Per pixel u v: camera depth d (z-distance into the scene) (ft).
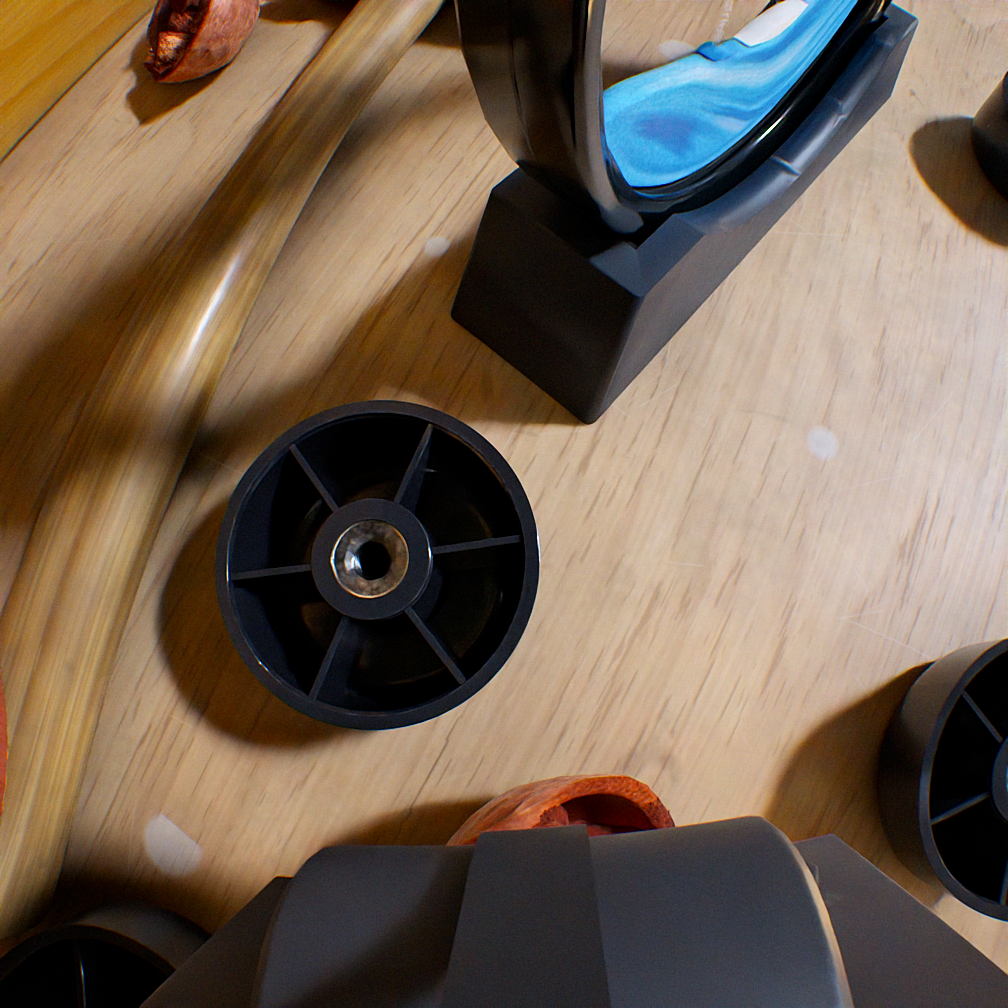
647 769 0.428
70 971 0.365
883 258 0.538
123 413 0.408
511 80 0.236
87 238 0.543
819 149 0.504
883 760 0.401
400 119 0.573
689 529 0.471
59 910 0.387
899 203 0.558
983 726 0.359
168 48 0.542
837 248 0.539
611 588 0.460
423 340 0.508
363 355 0.505
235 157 0.564
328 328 0.511
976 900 0.323
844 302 0.524
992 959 0.381
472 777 0.426
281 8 0.634
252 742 0.429
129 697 0.434
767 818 0.418
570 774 0.427
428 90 0.584
